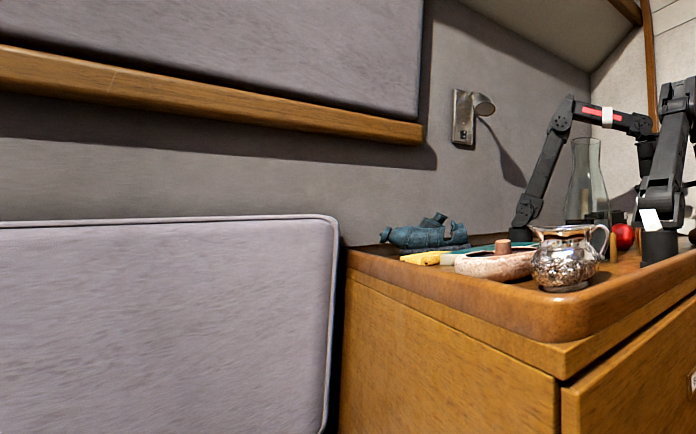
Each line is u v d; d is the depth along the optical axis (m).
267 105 0.510
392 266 0.400
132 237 0.380
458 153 0.828
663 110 0.612
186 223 0.418
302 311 0.484
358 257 0.515
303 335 0.479
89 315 0.348
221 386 0.408
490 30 0.955
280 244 0.481
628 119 0.840
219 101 0.469
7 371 0.308
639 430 0.230
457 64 0.852
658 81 1.140
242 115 0.488
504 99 0.972
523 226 0.742
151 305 0.380
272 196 0.538
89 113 0.409
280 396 0.447
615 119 0.831
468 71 0.878
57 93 0.373
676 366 0.293
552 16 1.032
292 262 0.487
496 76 0.956
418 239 0.621
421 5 0.749
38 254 0.333
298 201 0.564
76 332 0.340
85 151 0.404
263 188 0.530
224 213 0.492
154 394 0.369
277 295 0.466
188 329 0.397
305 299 0.489
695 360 0.333
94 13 0.397
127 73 0.408
